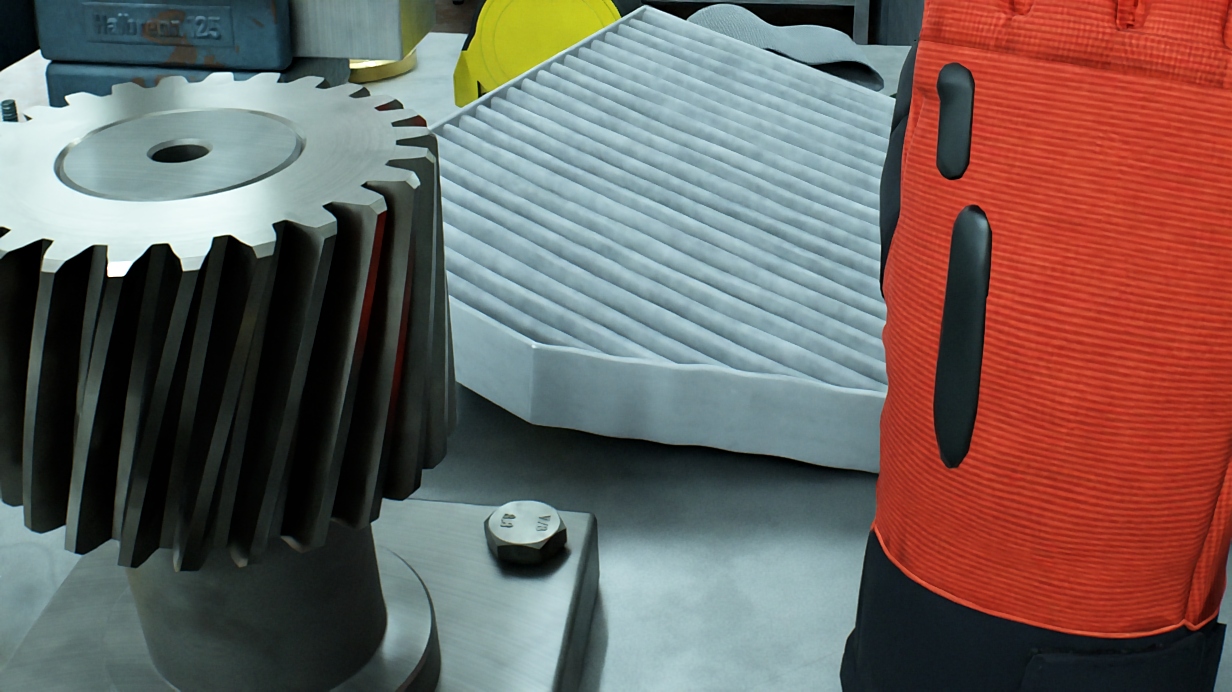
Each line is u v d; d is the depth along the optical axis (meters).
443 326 0.210
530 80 0.462
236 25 0.514
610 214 0.399
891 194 0.271
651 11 0.527
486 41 0.597
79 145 0.199
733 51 0.511
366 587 0.219
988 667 0.224
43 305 0.159
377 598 0.225
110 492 0.174
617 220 0.398
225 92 0.229
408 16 0.540
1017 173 0.223
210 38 0.515
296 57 0.544
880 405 0.332
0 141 0.199
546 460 0.346
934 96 0.238
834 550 0.311
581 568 0.270
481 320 0.337
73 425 0.173
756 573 0.301
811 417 0.336
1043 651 0.214
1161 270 0.209
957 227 0.229
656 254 0.382
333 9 0.528
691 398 0.335
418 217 0.202
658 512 0.325
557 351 0.330
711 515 0.324
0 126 0.205
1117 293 0.211
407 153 0.204
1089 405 0.212
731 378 0.332
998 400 0.221
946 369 0.226
